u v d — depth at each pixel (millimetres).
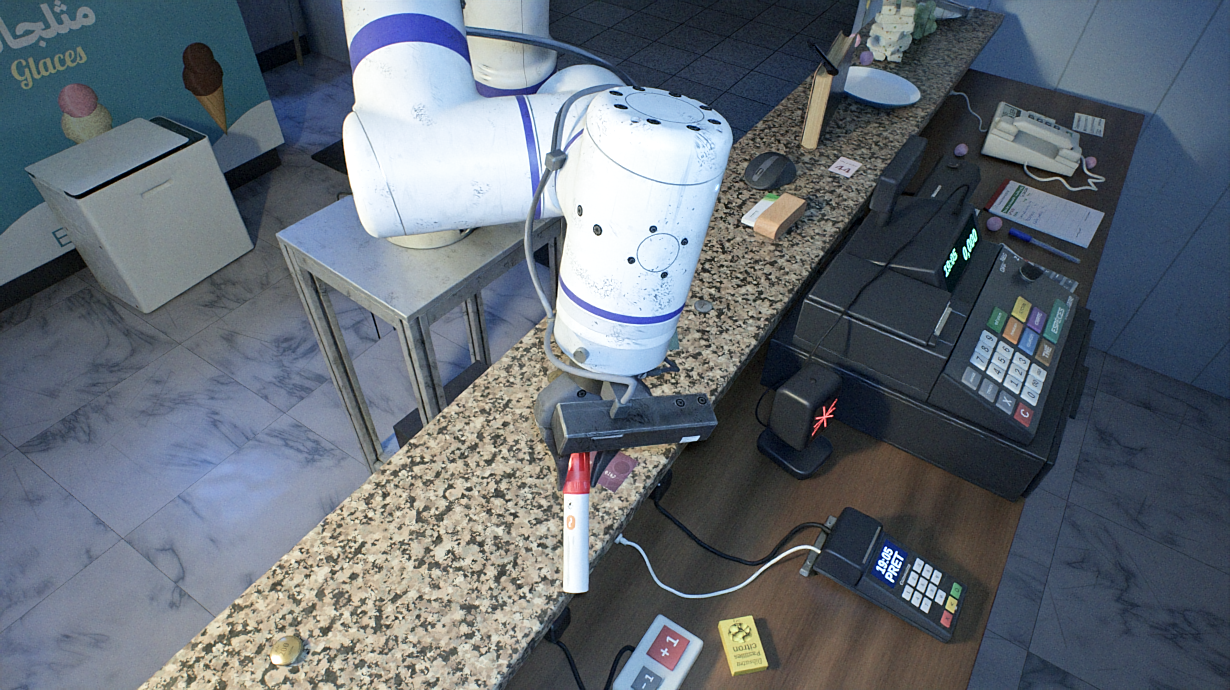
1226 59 1787
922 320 987
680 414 551
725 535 980
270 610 735
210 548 1815
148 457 1998
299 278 1401
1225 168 1921
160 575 1762
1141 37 1853
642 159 449
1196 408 2243
